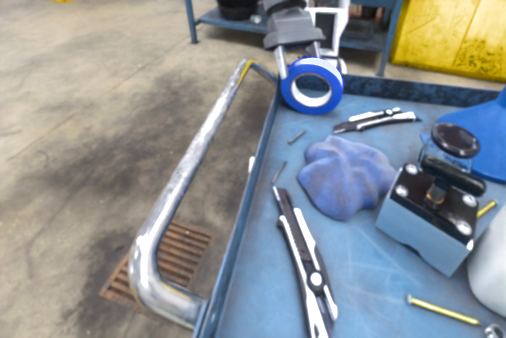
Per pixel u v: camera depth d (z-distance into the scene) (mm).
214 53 2407
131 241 1070
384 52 2067
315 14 985
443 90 576
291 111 559
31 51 2300
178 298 242
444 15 2014
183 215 1167
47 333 837
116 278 969
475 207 309
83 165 1360
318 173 403
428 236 312
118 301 909
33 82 1930
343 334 271
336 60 1002
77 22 2854
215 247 1064
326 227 361
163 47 2462
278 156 458
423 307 292
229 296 293
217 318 269
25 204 1179
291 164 445
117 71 2096
